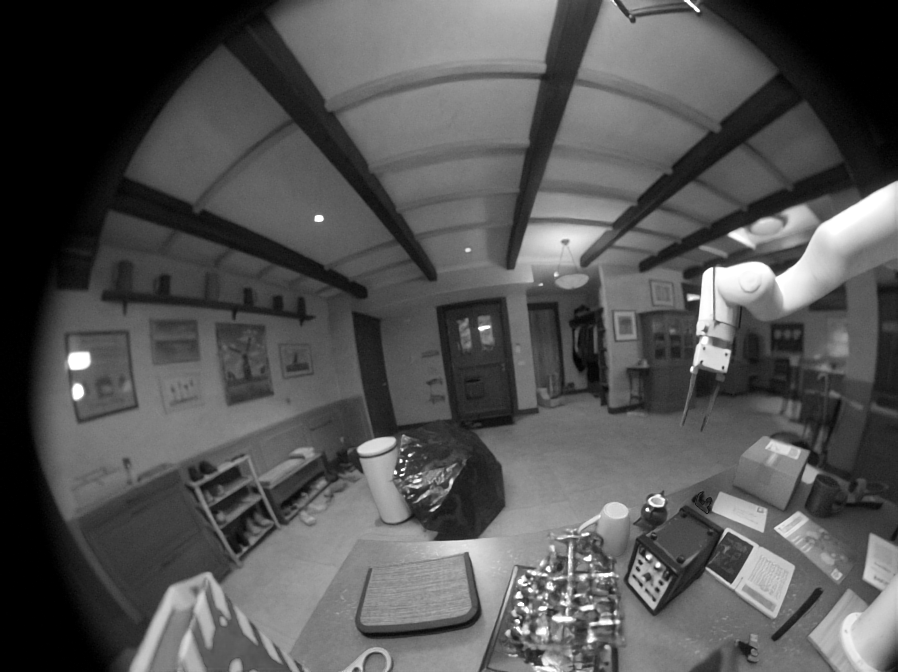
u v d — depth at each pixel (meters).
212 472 0.828
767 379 3.110
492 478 1.750
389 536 1.474
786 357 2.472
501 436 3.451
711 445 1.937
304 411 2.349
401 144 0.790
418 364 4.193
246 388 1.431
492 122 0.739
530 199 1.437
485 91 0.511
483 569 0.420
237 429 1.296
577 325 5.449
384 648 0.230
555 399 4.683
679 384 3.167
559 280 2.604
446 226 1.954
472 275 3.154
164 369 0.542
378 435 3.595
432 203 1.460
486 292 3.562
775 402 2.511
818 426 0.855
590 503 1.621
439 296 3.365
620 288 3.255
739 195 0.840
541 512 1.632
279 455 1.824
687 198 1.199
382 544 0.499
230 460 1.116
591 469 2.121
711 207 1.186
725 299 0.230
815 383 1.687
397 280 3.087
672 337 3.434
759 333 3.130
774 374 2.813
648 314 3.108
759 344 3.004
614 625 0.163
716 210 1.197
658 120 0.525
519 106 0.621
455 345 4.310
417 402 4.358
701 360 0.291
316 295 2.556
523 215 1.688
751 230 1.189
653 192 1.207
